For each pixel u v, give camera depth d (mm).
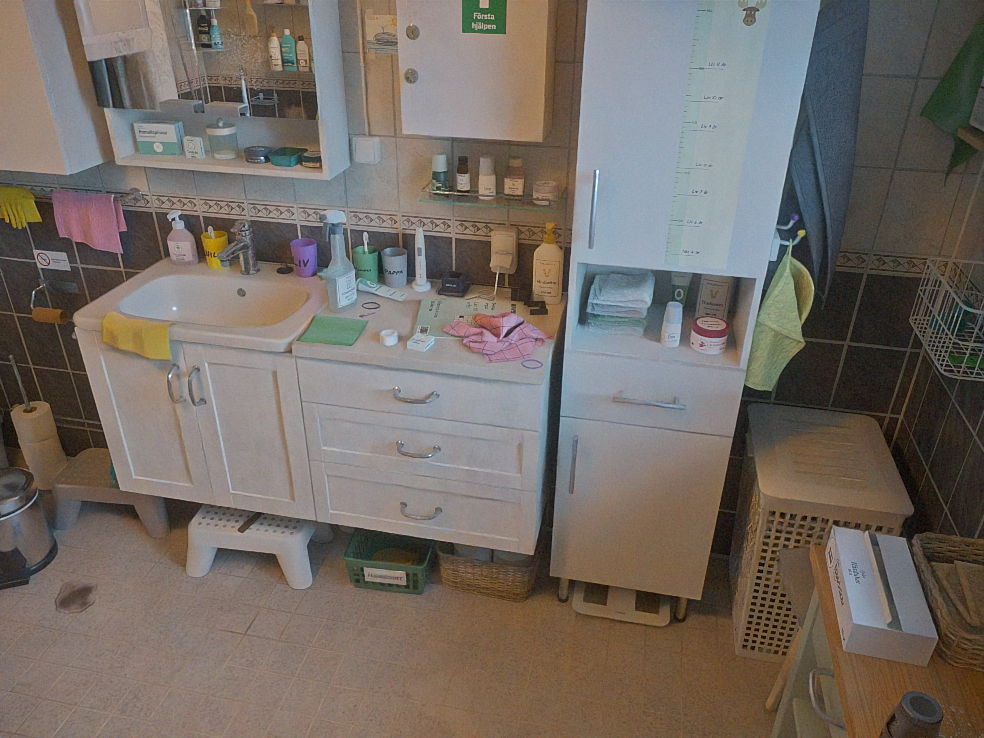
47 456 2588
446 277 2051
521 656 2072
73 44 1931
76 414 2718
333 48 1863
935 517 1783
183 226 2183
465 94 1746
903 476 2011
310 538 2469
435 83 1748
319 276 2122
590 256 1669
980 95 1554
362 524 2061
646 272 1919
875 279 1912
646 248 1634
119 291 2054
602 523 2015
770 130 1472
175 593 2253
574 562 2100
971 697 1108
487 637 2127
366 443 1934
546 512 2487
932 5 1614
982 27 1568
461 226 2073
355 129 2005
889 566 1253
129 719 1888
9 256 2442
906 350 1982
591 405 1849
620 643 2116
